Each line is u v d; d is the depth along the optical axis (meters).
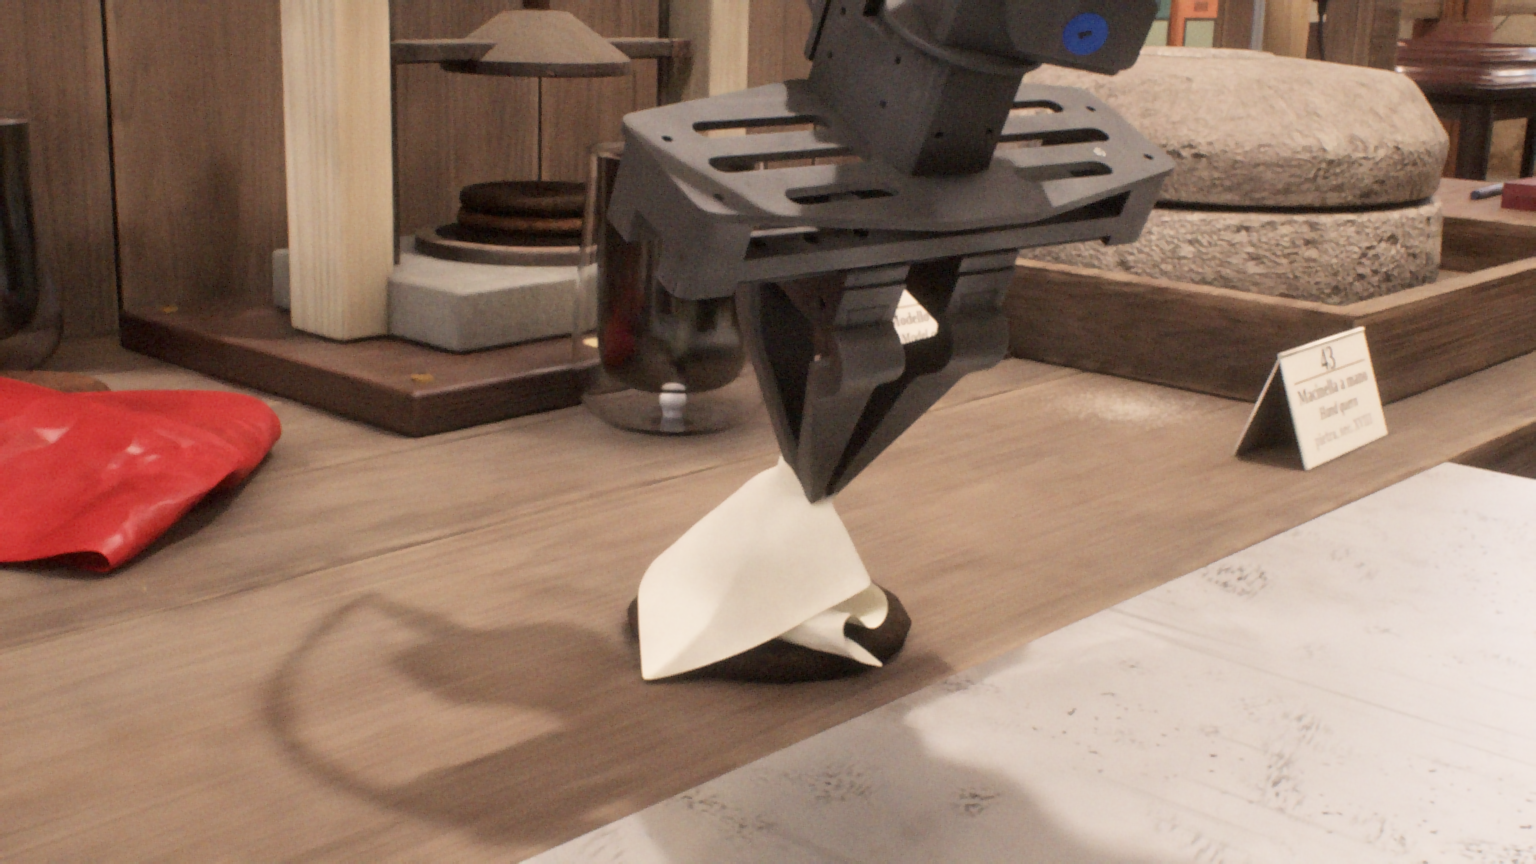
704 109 0.432
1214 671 0.483
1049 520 0.661
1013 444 0.767
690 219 0.399
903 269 0.442
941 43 0.412
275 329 0.857
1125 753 0.430
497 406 0.775
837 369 0.443
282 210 1.020
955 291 0.457
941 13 0.409
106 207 0.941
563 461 0.719
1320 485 0.718
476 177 1.119
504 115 1.126
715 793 0.403
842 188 0.422
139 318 0.881
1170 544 0.637
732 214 0.397
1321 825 0.396
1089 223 0.472
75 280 0.936
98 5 0.917
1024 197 0.439
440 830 0.411
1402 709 0.462
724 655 0.497
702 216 0.396
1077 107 0.489
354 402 0.769
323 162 0.816
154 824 0.410
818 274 0.432
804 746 0.429
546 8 0.900
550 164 1.162
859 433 0.491
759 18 1.281
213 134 0.979
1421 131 0.991
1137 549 0.630
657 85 0.978
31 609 0.541
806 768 0.417
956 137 0.432
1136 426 0.804
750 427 0.782
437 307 0.818
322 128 0.813
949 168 0.438
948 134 0.430
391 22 0.838
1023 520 0.660
